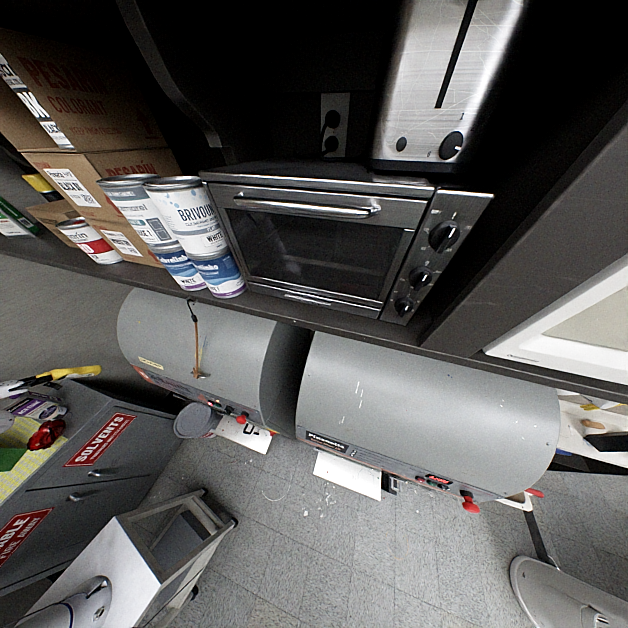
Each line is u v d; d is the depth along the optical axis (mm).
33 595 914
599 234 152
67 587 616
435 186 201
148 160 427
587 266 172
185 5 221
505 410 400
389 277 294
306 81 347
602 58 163
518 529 1223
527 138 239
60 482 848
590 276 177
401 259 264
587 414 910
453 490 514
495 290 218
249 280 430
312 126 407
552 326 241
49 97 286
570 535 1198
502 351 304
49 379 762
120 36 305
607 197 135
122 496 1157
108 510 1091
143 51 211
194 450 1537
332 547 1173
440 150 195
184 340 574
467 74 159
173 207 286
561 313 223
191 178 319
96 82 327
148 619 979
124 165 389
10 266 807
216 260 375
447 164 207
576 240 160
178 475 1421
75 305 1035
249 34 304
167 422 1368
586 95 172
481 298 232
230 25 278
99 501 1032
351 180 211
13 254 638
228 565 1118
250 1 226
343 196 224
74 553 964
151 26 198
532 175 218
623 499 1316
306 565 1121
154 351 612
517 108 274
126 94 367
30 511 770
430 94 173
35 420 901
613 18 160
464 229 211
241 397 574
